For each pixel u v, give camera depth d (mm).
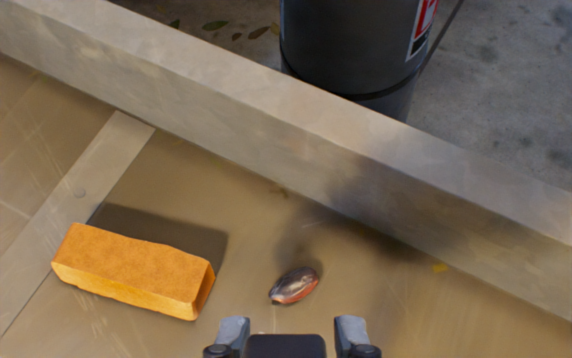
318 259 377
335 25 770
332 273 372
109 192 410
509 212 303
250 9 1404
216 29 1387
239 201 398
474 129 1218
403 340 351
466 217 319
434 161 318
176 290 348
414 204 335
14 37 437
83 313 376
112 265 359
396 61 827
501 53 1288
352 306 362
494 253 332
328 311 362
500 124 1217
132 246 365
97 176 416
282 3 834
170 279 352
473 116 1231
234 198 400
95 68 409
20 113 445
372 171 331
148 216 400
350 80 849
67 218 404
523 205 303
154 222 398
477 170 314
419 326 354
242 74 353
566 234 295
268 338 192
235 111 357
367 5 731
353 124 332
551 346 342
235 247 385
